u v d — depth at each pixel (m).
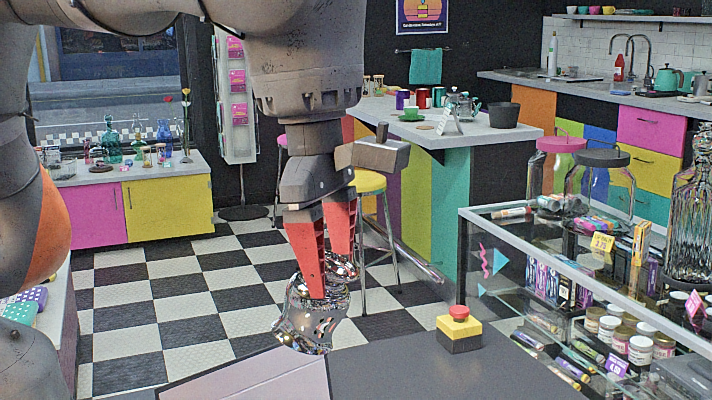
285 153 5.407
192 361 3.067
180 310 3.578
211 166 5.238
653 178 4.043
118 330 3.373
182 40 5.019
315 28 0.570
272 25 0.545
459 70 5.724
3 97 0.813
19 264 0.945
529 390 1.247
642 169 4.120
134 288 3.866
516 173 3.257
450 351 1.380
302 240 0.610
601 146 4.443
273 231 4.774
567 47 5.598
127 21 0.636
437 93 3.913
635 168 4.174
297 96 0.588
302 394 0.888
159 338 3.284
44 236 0.958
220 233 4.755
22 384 0.978
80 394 2.826
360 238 3.411
